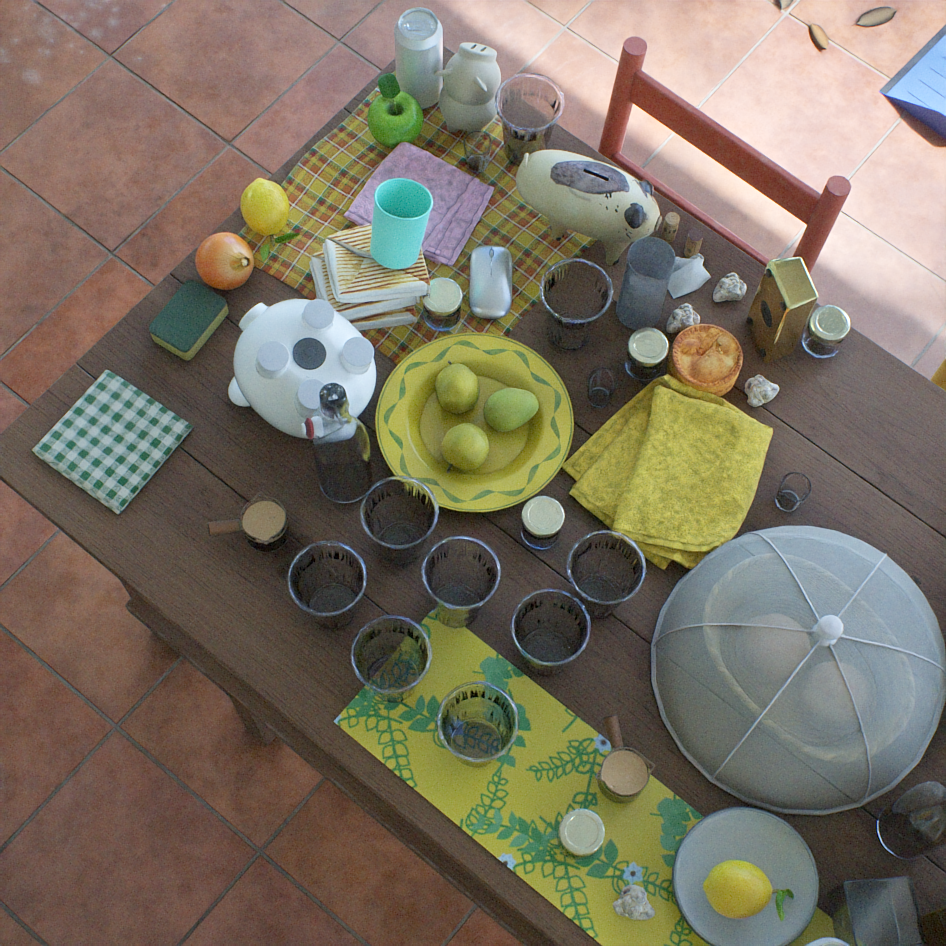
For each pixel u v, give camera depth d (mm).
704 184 3100
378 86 2170
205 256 2079
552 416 2054
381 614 1966
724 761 1837
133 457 2032
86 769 2631
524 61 3203
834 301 3005
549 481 2018
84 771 2630
